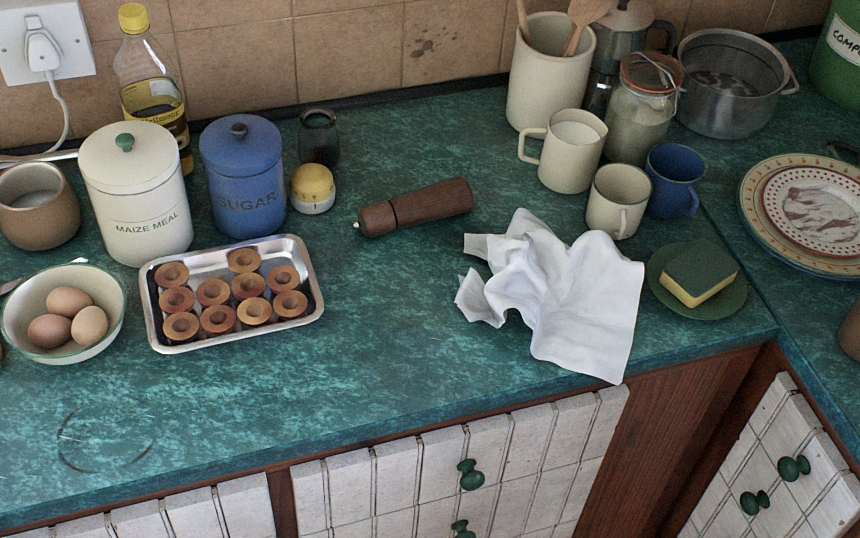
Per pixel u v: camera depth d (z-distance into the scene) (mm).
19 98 1335
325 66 1460
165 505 1163
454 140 1490
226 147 1235
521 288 1255
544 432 1320
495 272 1269
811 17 1718
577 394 1310
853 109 1600
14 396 1139
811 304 1313
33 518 1064
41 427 1114
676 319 1281
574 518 1612
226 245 1284
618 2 1426
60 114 1377
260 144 1244
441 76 1549
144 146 1198
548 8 1511
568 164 1379
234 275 1280
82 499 1065
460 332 1244
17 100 1337
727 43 1589
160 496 1169
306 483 1216
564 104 1447
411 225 1345
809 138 1548
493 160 1466
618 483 1613
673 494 1735
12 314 1171
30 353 1112
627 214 1323
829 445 1281
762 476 1440
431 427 1251
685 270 1276
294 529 1355
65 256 1286
